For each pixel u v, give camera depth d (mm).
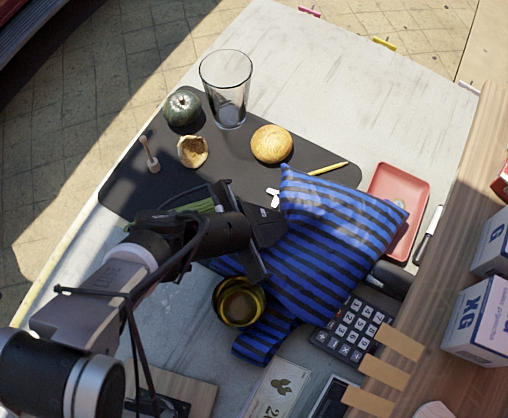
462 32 1918
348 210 655
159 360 653
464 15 1972
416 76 853
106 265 376
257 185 755
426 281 396
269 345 617
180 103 759
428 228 719
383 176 764
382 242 662
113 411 255
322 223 652
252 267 570
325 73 849
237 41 880
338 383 633
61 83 1777
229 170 765
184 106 758
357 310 665
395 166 750
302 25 899
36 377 231
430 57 1837
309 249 653
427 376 363
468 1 2024
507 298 314
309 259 643
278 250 652
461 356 363
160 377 634
